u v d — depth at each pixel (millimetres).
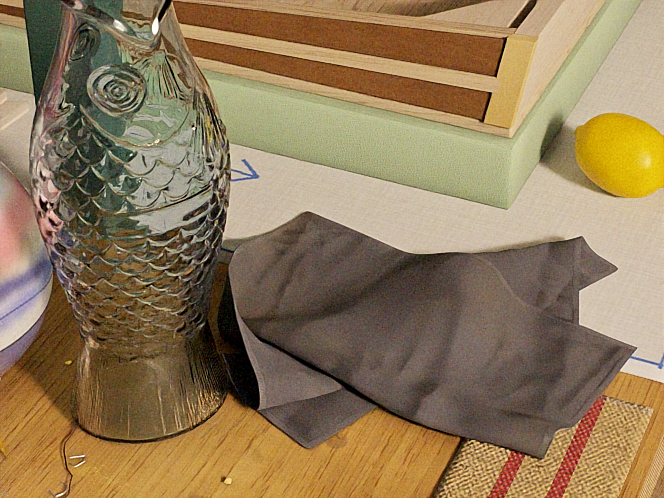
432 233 1018
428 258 972
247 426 864
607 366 904
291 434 855
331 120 1059
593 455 842
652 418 869
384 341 907
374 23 1016
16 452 846
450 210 1040
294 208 1042
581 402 875
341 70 1044
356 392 885
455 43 995
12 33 1143
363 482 827
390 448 849
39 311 835
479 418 845
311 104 1060
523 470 832
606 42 1199
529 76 1005
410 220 1030
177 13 1077
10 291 803
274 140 1090
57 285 972
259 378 859
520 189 1055
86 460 841
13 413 872
